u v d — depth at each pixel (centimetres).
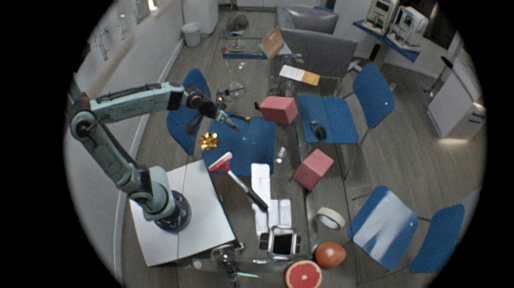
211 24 241.6
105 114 26.9
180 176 80.0
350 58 163.5
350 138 122.9
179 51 234.6
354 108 204.3
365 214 96.3
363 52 264.3
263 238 58.7
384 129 192.8
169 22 186.6
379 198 101.5
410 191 154.3
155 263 57.3
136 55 133.8
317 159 67.4
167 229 62.7
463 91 147.0
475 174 173.1
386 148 179.0
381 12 158.3
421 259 63.8
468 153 193.2
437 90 266.2
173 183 77.7
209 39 256.8
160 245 62.2
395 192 152.9
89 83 71.9
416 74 279.0
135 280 89.5
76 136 21.6
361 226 91.9
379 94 106.6
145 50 147.9
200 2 209.8
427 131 201.8
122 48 109.7
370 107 113.3
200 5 213.6
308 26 187.5
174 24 202.5
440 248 57.9
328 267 52.1
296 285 48.3
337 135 123.7
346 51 157.2
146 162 145.1
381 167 166.2
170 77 204.8
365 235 89.0
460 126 169.6
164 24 175.0
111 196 105.8
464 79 139.2
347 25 233.4
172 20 193.5
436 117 201.4
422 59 262.4
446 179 164.8
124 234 108.4
